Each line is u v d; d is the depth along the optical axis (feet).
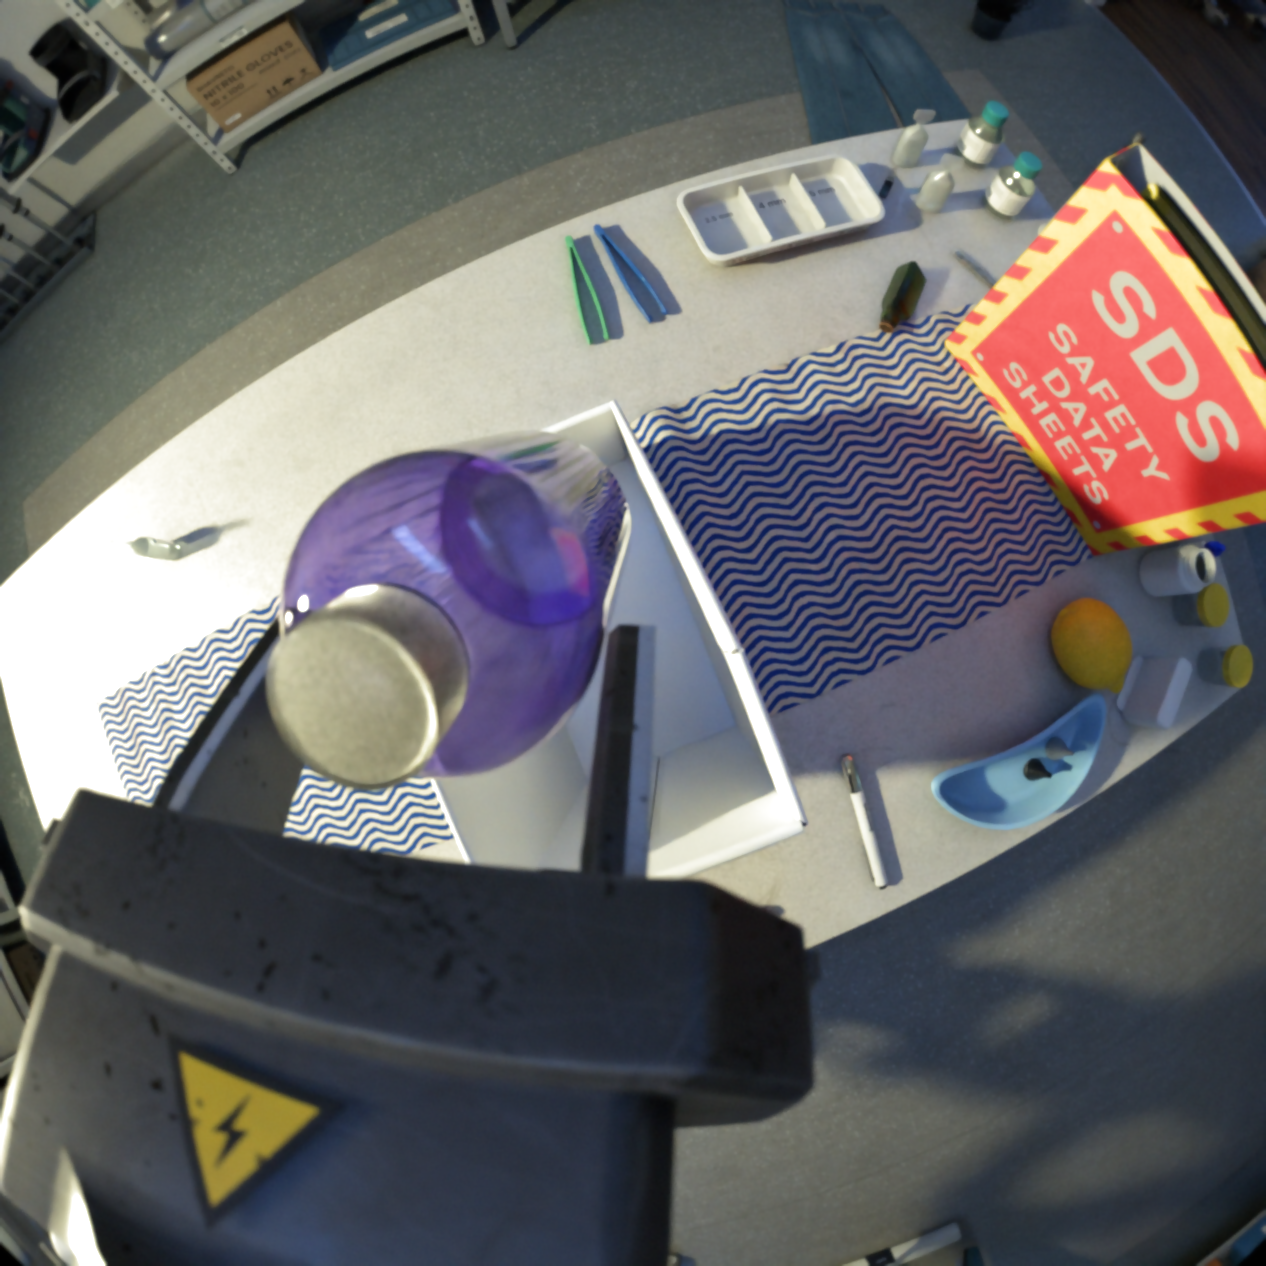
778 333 1.883
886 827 1.832
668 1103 0.187
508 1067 0.176
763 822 0.903
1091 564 1.802
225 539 1.988
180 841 0.222
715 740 1.749
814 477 1.865
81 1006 0.165
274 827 0.368
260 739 0.356
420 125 4.746
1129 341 1.124
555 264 1.933
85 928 0.184
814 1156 4.323
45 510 4.938
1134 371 1.169
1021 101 4.382
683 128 4.584
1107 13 4.285
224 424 2.001
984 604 1.823
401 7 4.256
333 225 4.766
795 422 1.872
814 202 1.874
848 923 1.832
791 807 0.856
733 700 1.482
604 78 4.644
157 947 0.186
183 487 2.008
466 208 4.683
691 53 4.600
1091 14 4.305
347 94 4.823
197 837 0.225
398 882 0.221
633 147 4.606
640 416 1.905
